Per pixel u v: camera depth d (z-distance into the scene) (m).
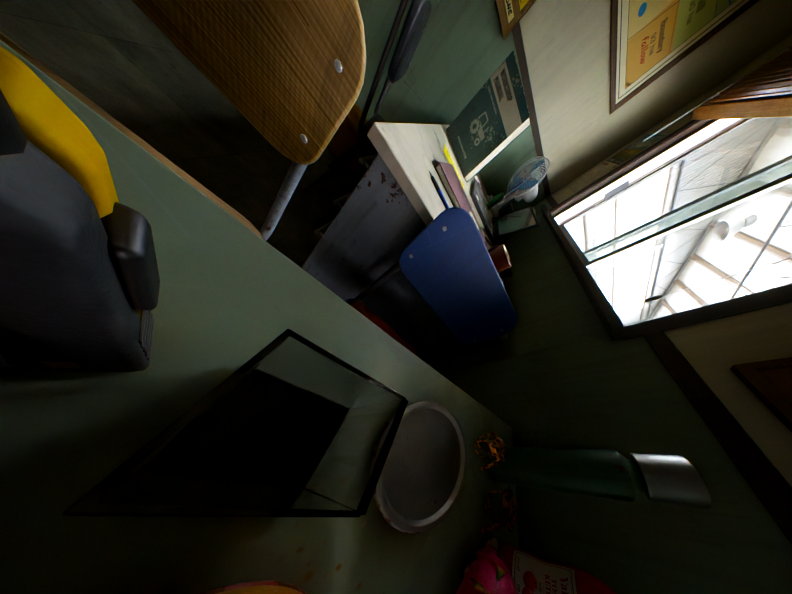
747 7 0.811
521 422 0.551
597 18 0.874
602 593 0.235
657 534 0.311
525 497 0.443
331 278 0.649
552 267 0.891
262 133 0.275
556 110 1.099
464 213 0.376
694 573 0.274
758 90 0.693
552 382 0.566
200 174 0.667
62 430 0.074
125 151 0.103
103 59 0.554
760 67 0.771
